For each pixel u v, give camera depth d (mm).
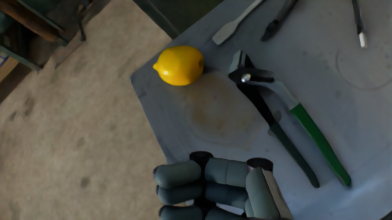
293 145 415
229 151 464
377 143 376
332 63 437
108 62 1970
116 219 1563
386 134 374
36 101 2208
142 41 1894
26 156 2062
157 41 1837
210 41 546
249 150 451
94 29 2162
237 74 481
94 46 2093
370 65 410
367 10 436
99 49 2057
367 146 381
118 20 2071
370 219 351
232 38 527
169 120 529
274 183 165
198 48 552
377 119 385
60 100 2073
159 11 744
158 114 543
